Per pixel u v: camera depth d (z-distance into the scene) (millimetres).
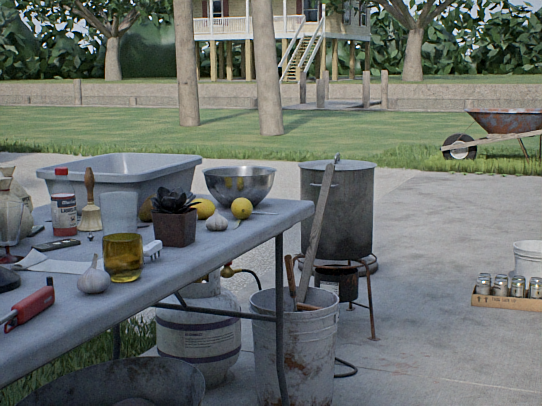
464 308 3679
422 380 2855
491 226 5488
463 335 3318
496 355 3090
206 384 2812
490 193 6849
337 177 3176
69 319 1286
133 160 2520
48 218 2132
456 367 2973
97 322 1326
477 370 2942
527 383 2819
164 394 2357
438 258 4615
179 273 1591
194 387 2264
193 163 2348
